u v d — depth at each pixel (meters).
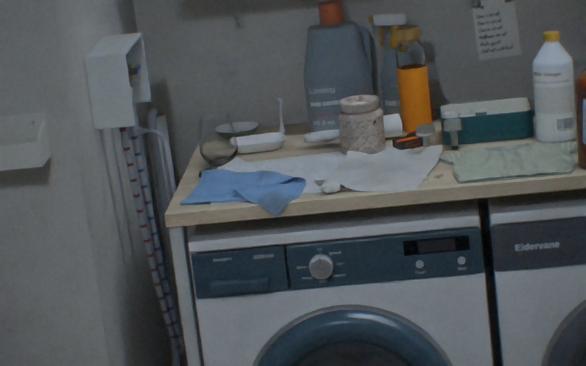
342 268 3.504
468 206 3.531
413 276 3.501
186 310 3.542
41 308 3.385
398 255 3.491
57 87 3.266
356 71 3.968
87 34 3.503
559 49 3.638
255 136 3.957
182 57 4.107
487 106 3.860
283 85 4.111
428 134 3.679
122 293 3.609
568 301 3.501
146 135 4.082
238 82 4.115
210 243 3.506
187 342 3.561
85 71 3.447
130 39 3.581
